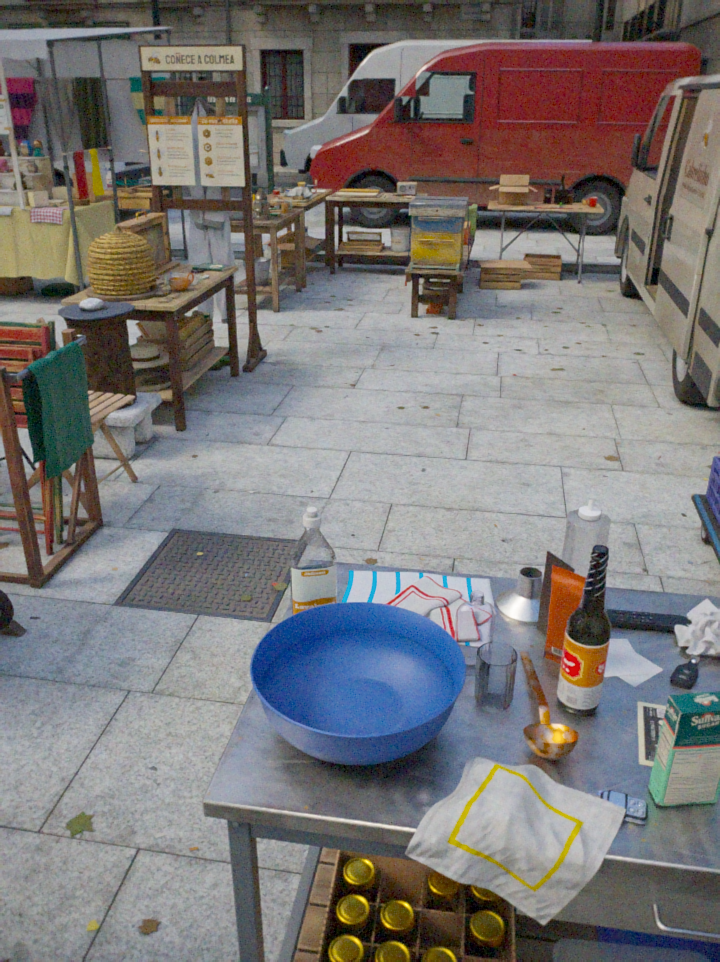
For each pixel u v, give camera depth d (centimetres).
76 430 330.3
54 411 309.5
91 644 292.7
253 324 581.4
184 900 199.8
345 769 124.6
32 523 315.2
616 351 632.0
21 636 296.3
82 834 217.3
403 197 849.8
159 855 211.7
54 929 192.2
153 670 279.8
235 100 884.4
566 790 120.1
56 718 257.8
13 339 331.0
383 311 742.7
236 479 418.5
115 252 442.9
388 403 522.5
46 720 256.9
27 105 919.4
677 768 114.8
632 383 562.2
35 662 283.1
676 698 112.9
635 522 379.0
